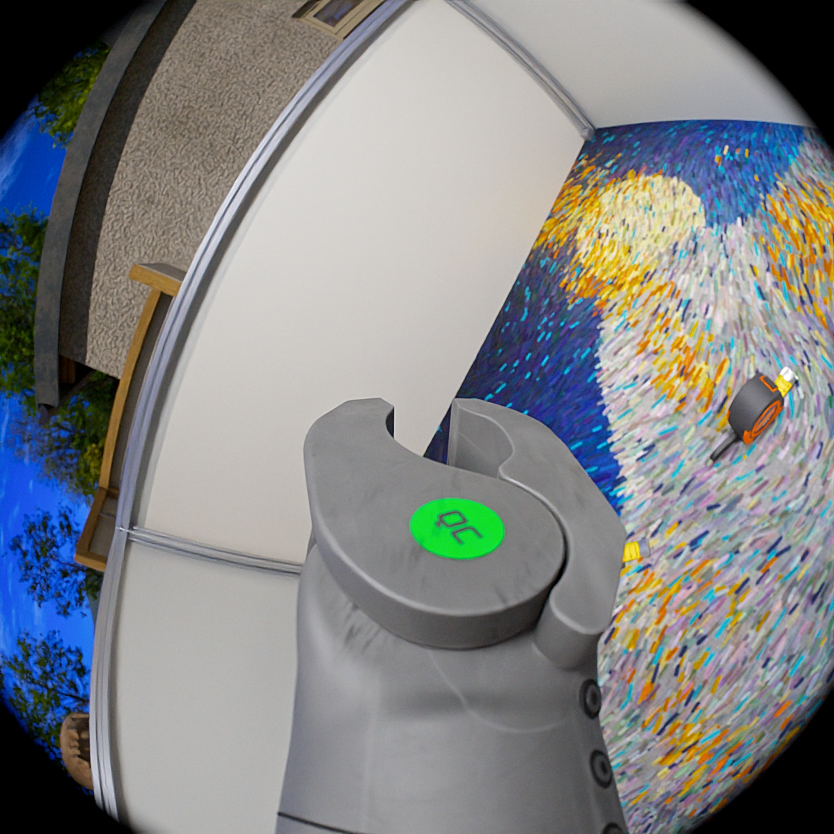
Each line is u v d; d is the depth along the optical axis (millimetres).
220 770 323
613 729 374
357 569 60
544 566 61
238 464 742
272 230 604
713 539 388
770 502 334
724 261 457
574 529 70
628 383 573
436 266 777
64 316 1158
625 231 645
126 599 512
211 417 681
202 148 1183
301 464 810
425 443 942
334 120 559
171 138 1091
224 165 1267
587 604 52
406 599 55
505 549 66
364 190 647
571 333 701
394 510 76
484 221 783
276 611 732
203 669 487
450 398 925
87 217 1048
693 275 506
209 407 673
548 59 600
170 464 670
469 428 137
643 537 475
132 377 1359
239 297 625
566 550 68
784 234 356
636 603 445
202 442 689
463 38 559
